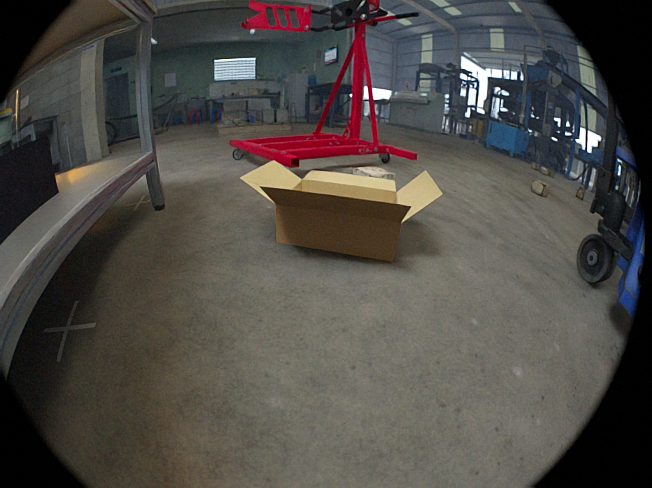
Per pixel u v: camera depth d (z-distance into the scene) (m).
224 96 5.906
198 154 1.806
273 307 0.453
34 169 0.271
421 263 0.587
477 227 0.786
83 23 0.293
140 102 0.619
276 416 0.270
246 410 0.274
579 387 0.190
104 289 0.444
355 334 0.400
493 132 4.353
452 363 0.332
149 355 0.327
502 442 0.185
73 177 0.500
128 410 0.231
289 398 0.296
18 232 0.208
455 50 11.287
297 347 0.375
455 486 0.151
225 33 5.555
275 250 0.624
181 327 0.390
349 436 0.245
